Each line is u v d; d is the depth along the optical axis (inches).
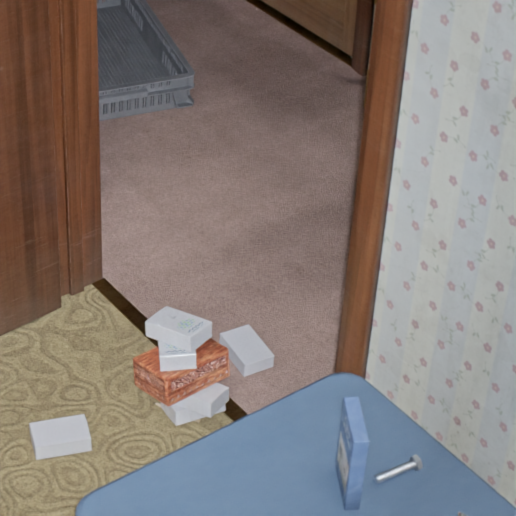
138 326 112.34
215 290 115.82
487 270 67.62
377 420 66.02
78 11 101.55
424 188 69.67
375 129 70.63
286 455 64.43
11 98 99.84
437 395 74.54
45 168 105.20
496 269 67.02
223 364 102.07
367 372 79.57
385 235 73.77
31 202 106.08
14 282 109.26
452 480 62.79
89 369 108.66
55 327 112.74
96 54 104.55
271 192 126.61
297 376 107.27
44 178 105.65
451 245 69.35
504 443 70.93
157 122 136.46
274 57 145.78
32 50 98.80
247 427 65.96
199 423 103.58
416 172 69.79
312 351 109.48
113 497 62.72
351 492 60.91
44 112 102.36
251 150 132.11
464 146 66.03
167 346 100.55
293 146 132.44
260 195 126.30
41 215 107.39
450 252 69.60
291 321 112.41
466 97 64.75
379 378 78.73
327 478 63.19
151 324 101.16
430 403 75.33
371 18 138.40
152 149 132.74
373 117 70.50
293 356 109.09
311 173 128.81
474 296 69.13
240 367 107.54
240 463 64.13
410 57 67.20
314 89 140.50
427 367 74.48
